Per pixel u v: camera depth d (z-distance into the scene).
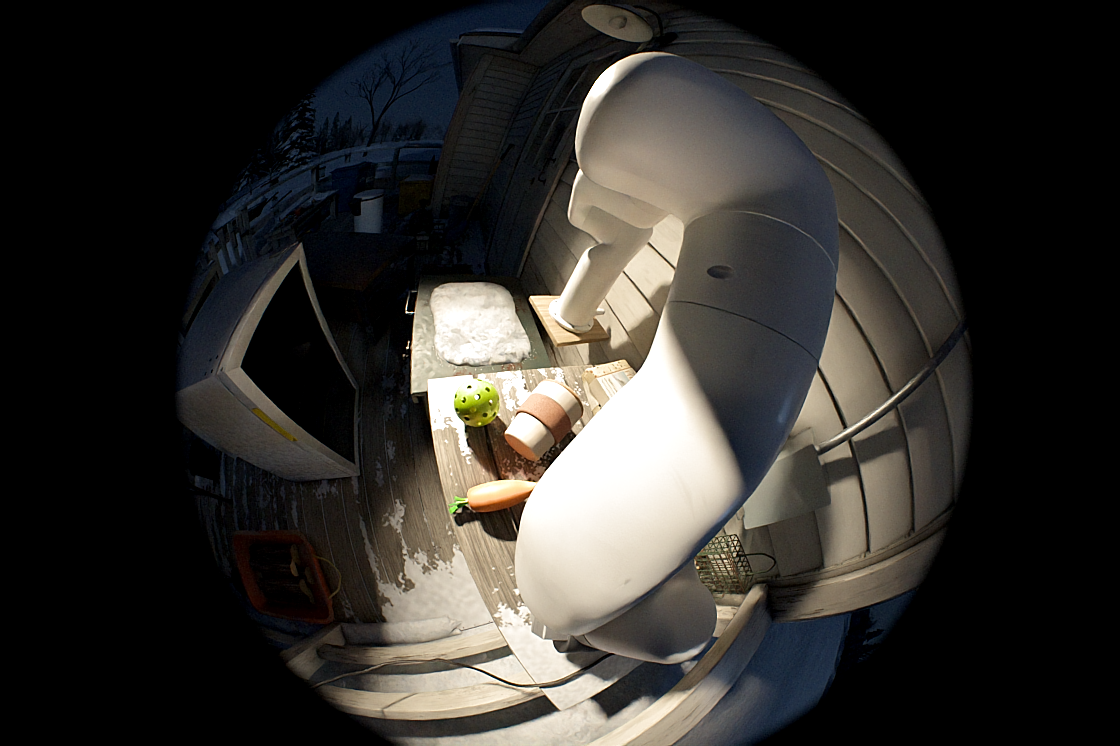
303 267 0.268
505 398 0.393
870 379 0.132
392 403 0.928
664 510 0.059
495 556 0.250
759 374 0.058
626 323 0.567
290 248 0.189
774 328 0.052
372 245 0.827
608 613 0.056
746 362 0.060
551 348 0.935
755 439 0.060
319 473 0.487
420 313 0.617
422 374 0.528
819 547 0.176
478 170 1.701
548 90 0.603
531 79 0.753
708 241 0.064
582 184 0.243
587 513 0.069
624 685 0.281
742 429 0.062
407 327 1.175
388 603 0.433
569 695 0.125
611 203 0.260
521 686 0.125
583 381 0.487
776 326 0.052
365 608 0.351
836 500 0.170
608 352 0.639
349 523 0.541
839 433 0.171
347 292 0.891
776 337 0.053
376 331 1.037
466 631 0.509
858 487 0.138
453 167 1.526
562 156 0.635
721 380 0.066
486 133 1.286
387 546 0.591
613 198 0.250
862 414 0.145
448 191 1.779
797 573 0.193
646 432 0.075
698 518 0.056
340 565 0.404
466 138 1.251
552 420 0.317
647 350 0.523
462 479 0.291
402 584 0.526
